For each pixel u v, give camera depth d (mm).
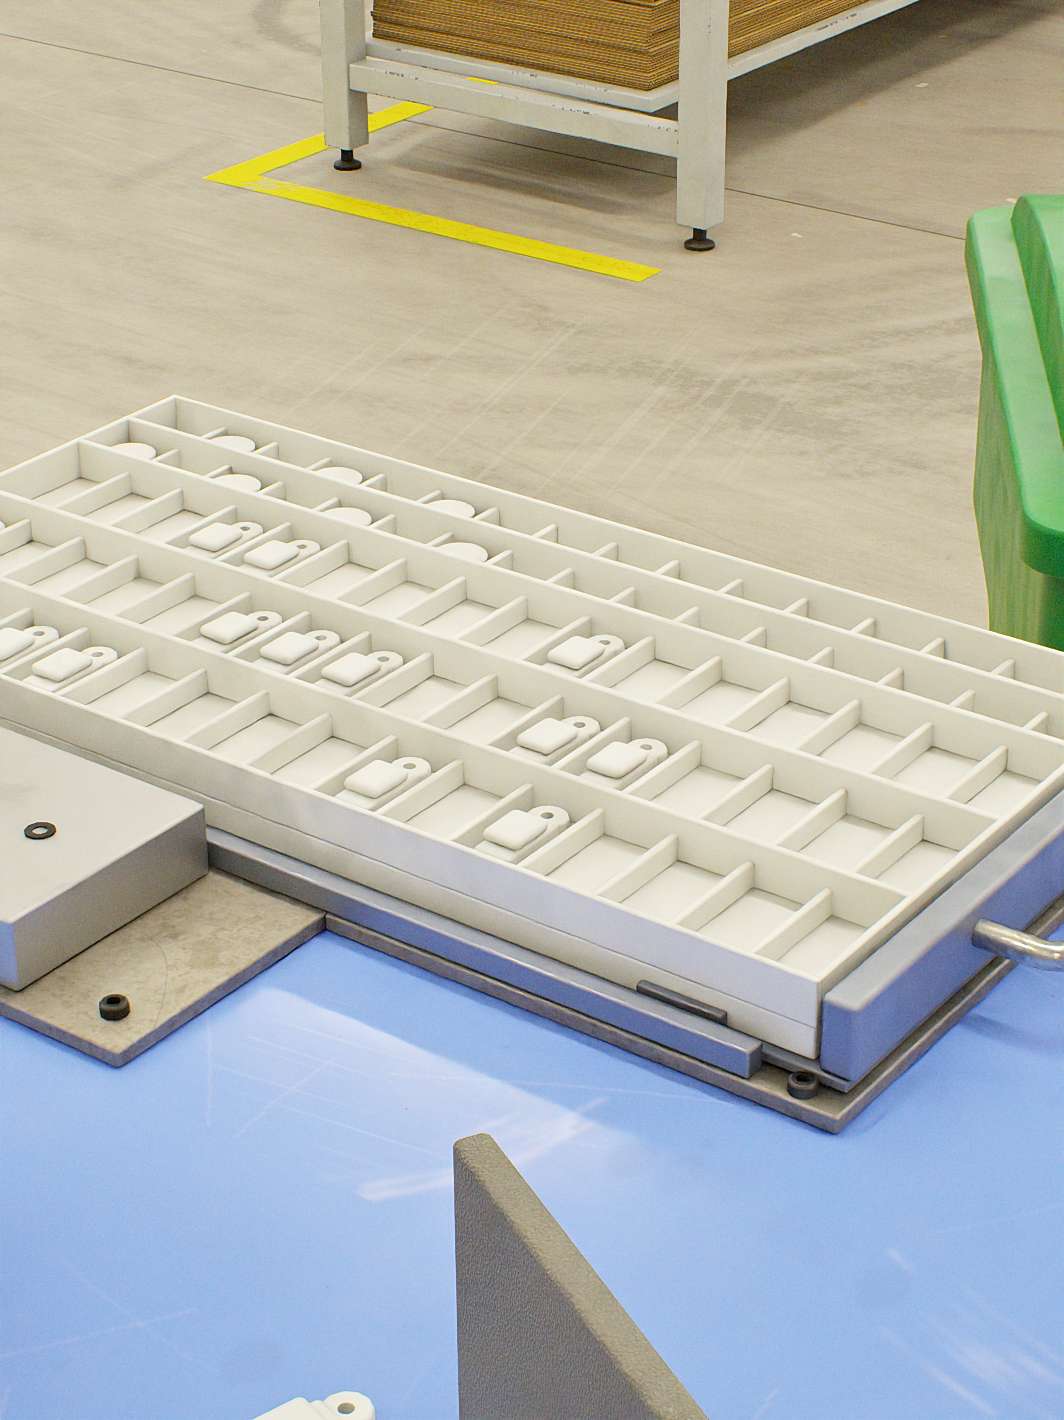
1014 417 1638
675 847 910
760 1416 723
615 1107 837
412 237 4275
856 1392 731
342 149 4534
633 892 897
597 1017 864
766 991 837
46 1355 744
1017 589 1698
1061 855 907
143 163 4593
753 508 3418
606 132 4229
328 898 915
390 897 908
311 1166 814
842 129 4736
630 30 4225
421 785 938
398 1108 838
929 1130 827
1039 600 1579
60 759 954
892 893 868
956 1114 834
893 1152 818
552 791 935
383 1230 788
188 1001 875
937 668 1000
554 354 3858
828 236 4271
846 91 4926
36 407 3703
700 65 4084
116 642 1034
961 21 5317
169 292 4074
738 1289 766
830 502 3432
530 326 3950
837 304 4020
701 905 875
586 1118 833
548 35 4315
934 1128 828
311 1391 732
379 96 4913
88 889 892
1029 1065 855
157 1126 830
